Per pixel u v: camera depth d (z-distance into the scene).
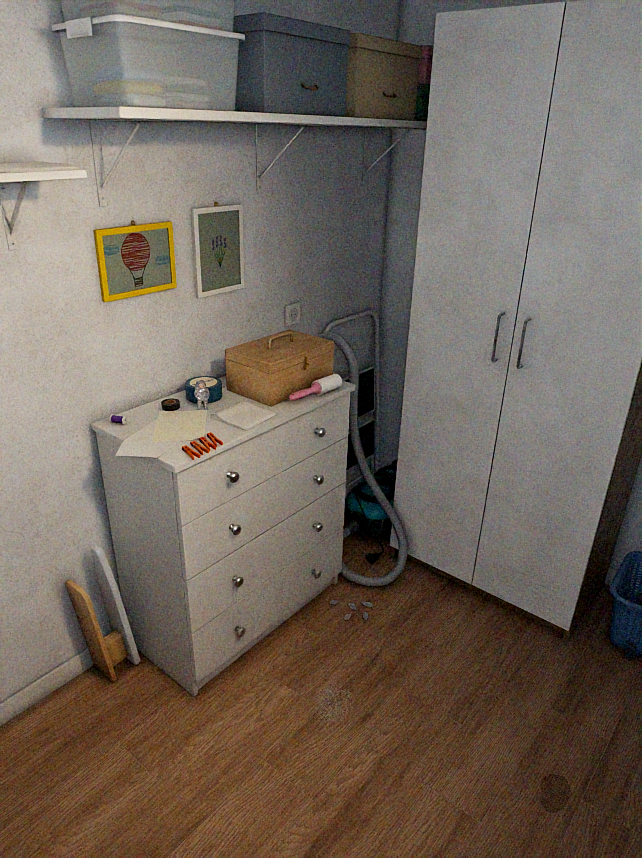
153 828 1.654
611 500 2.117
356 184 2.503
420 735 1.937
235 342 2.242
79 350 1.766
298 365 2.037
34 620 1.922
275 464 1.983
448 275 2.108
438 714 2.010
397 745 1.904
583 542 2.109
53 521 1.870
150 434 1.794
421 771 1.826
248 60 1.599
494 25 1.751
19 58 1.414
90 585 2.056
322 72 1.736
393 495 2.810
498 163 1.875
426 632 2.343
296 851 1.610
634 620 2.188
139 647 2.208
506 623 2.394
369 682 2.123
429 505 2.495
